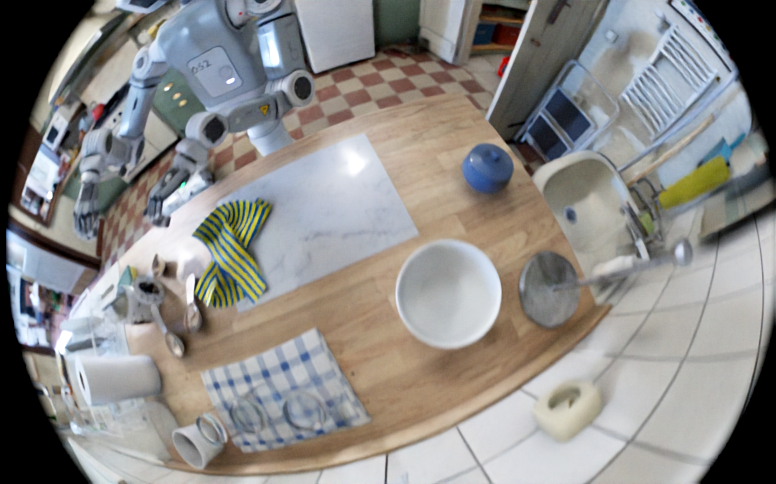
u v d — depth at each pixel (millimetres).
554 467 111
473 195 429
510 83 943
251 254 394
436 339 291
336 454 285
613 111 770
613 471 61
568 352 300
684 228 285
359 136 464
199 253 394
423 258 330
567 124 1041
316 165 444
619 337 228
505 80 912
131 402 279
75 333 182
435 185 434
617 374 167
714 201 155
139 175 1516
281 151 458
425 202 424
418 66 1813
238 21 228
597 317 322
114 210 1434
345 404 324
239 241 383
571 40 670
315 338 353
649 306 222
